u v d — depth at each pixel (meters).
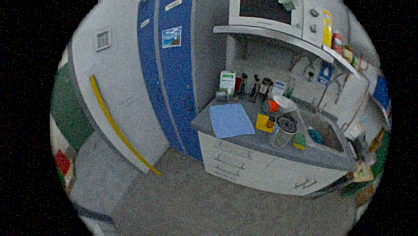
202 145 0.608
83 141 0.722
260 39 0.429
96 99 0.287
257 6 0.191
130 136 0.673
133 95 0.620
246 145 0.383
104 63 0.254
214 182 0.990
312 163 0.289
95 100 0.280
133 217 0.412
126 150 0.634
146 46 0.411
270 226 0.521
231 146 0.493
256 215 0.663
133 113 0.668
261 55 0.603
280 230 0.443
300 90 0.612
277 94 0.633
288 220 0.518
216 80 0.699
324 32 0.151
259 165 0.509
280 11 0.168
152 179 0.897
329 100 0.494
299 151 0.325
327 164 0.248
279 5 0.146
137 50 0.472
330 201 0.434
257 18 0.235
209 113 0.502
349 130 0.439
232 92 0.622
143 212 0.527
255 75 0.567
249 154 0.443
